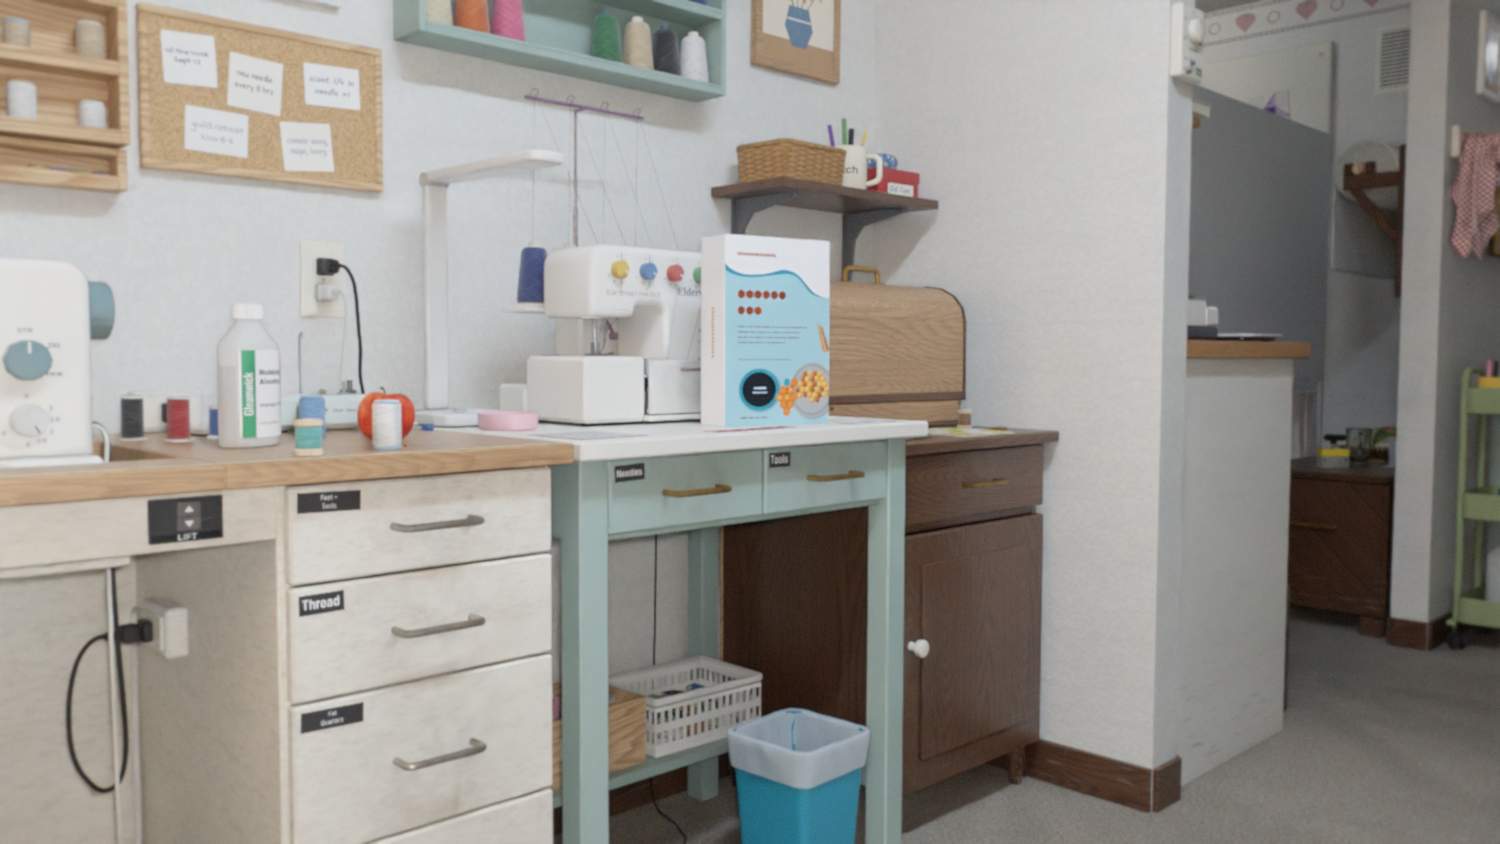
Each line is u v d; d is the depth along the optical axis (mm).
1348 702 2919
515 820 1407
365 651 1264
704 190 2294
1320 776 2405
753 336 1754
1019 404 2392
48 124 1455
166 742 1486
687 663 2200
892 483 1898
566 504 1487
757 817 1883
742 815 1906
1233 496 2459
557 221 2057
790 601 2195
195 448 1321
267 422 1345
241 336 1320
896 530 1911
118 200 1565
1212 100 3853
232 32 1647
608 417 1740
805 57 2459
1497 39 3643
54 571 1138
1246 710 2551
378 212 1823
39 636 1479
